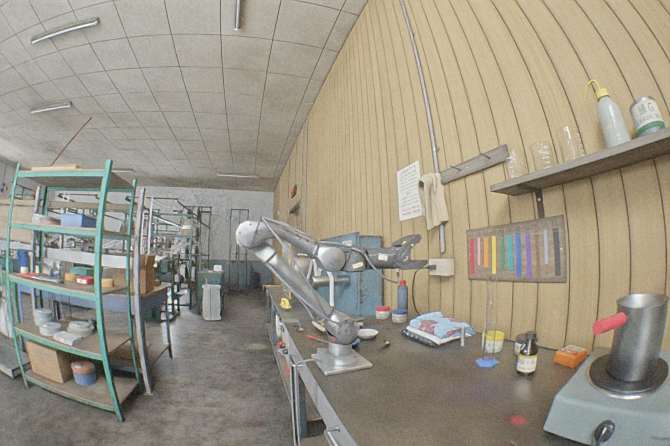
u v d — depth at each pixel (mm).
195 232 6195
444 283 1032
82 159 4735
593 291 416
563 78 482
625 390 120
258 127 4430
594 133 419
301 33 2291
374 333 882
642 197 289
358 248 674
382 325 1014
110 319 2732
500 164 773
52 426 449
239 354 2454
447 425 311
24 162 3827
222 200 8699
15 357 675
